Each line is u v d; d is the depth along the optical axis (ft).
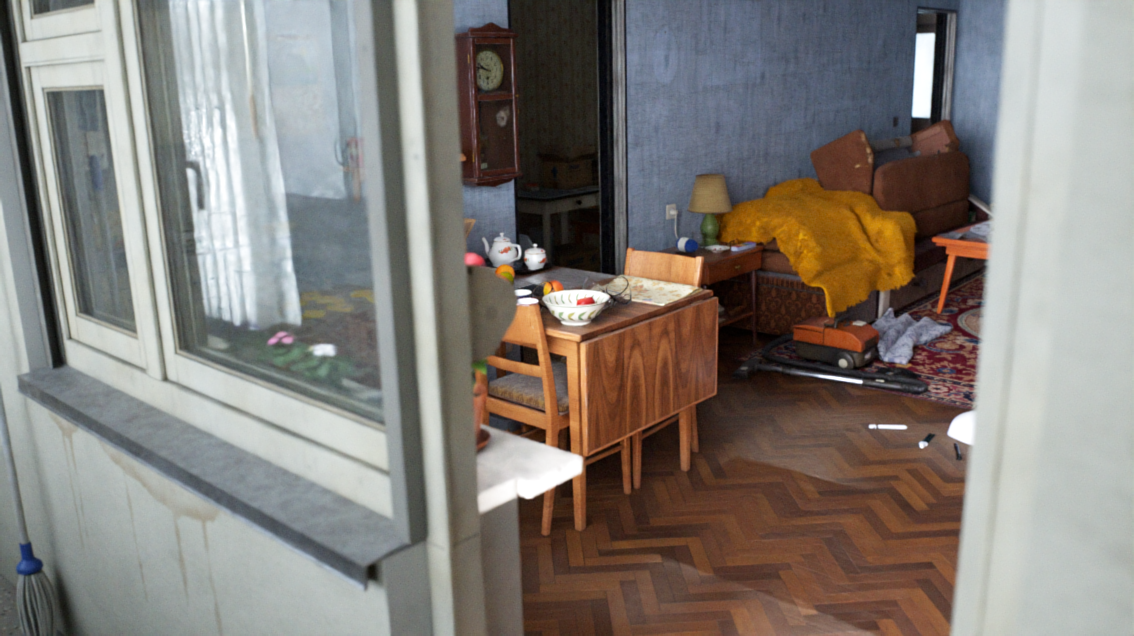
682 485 12.157
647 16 16.595
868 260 18.669
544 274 13.200
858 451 13.051
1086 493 2.446
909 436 13.515
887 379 15.734
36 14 7.338
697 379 11.901
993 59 27.198
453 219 4.615
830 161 20.705
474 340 4.971
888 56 24.289
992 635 2.993
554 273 13.248
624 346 10.639
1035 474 2.800
